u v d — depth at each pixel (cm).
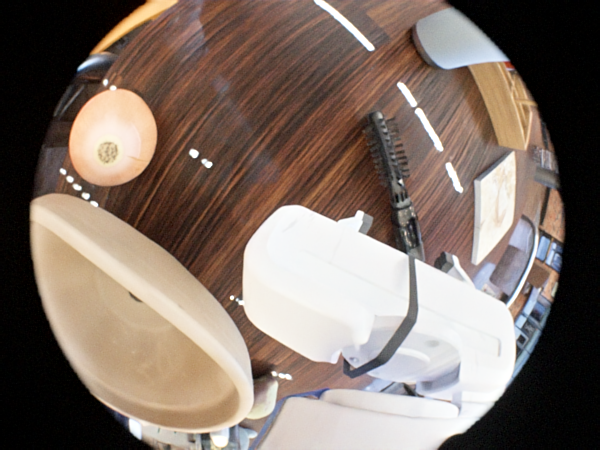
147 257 8.2
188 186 17.5
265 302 8.1
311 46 15.5
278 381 31.2
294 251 10.0
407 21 15.6
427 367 6.7
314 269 9.6
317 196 21.0
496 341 7.0
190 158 16.7
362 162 20.9
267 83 16.1
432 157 22.9
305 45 15.4
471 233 30.9
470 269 35.3
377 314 7.9
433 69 18.7
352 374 7.9
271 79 16.0
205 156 17.0
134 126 10.0
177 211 18.0
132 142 10.2
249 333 25.3
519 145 20.8
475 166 25.8
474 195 27.8
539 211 268.9
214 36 13.1
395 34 16.2
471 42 9.4
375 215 23.6
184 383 17.4
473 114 22.4
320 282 8.8
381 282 9.4
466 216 28.8
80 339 12.6
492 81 17.1
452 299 9.2
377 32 15.9
